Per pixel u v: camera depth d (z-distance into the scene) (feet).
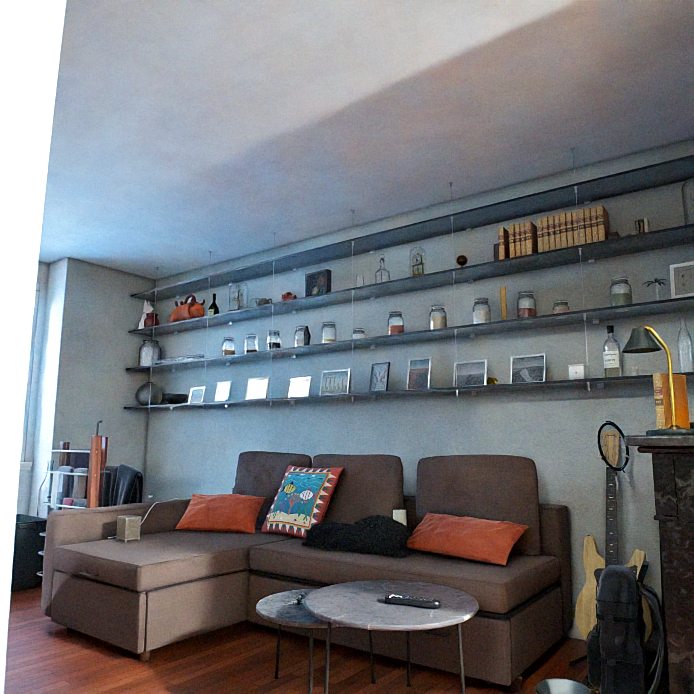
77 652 8.618
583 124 8.967
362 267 13.017
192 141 9.541
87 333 15.709
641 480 9.143
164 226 13.292
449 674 7.907
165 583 8.552
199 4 6.518
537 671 7.986
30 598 11.596
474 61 7.505
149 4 6.509
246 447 14.428
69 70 7.671
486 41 7.121
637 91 8.092
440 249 11.886
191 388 15.213
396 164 10.329
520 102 8.408
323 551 9.633
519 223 10.259
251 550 9.847
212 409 15.357
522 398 10.469
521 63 7.532
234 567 9.640
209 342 15.783
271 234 13.805
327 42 7.162
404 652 7.944
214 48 7.267
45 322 15.704
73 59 7.447
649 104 8.400
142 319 16.863
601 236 9.364
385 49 7.288
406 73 7.767
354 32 6.982
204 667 8.121
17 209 2.552
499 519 9.239
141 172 10.631
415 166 10.399
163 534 11.014
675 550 5.481
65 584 9.375
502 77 7.831
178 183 11.091
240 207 12.228
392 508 10.466
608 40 7.062
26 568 12.303
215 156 10.047
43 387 15.300
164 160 10.182
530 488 9.126
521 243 10.186
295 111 8.678
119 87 8.061
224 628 9.889
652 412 9.179
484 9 6.584
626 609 6.830
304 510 10.795
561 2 6.455
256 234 13.806
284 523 10.887
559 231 9.808
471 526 8.903
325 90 8.155
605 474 9.473
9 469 2.426
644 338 5.806
